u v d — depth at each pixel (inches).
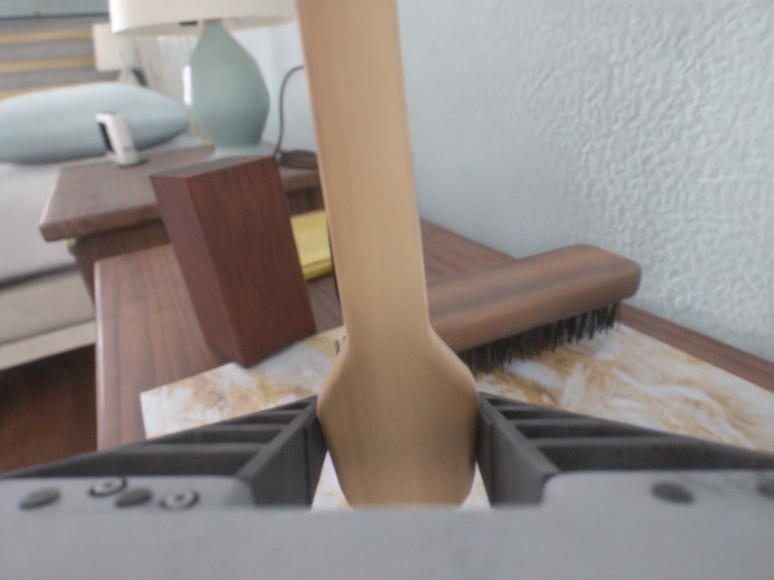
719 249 12.32
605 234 15.19
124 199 23.94
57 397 54.84
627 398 9.60
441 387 4.17
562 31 14.53
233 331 11.13
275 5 22.95
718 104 11.42
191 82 25.47
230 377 11.50
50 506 2.43
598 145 14.53
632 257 14.58
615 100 13.65
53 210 23.17
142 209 22.67
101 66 92.34
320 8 3.00
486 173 19.33
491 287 10.62
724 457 2.99
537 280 10.72
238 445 3.38
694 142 12.13
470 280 11.03
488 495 4.09
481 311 9.73
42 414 52.24
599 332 11.80
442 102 20.54
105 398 11.37
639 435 3.50
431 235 19.35
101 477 3.27
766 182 11.02
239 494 2.57
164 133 42.42
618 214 14.59
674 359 10.58
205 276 11.05
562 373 10.50
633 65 12.93
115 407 11.02
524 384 10.28
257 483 2.77
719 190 11.93
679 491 2.29
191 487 2.58
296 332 12.32
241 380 11.35
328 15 3.01
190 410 10.51
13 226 38.53
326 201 3.57
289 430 3.77
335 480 8.40
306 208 27.08
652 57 12.45
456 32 18.58
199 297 11.93
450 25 18.77
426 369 4.09
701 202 12.38
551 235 17.20
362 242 3.62
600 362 10.72
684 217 12.87
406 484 4.63
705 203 12.30
